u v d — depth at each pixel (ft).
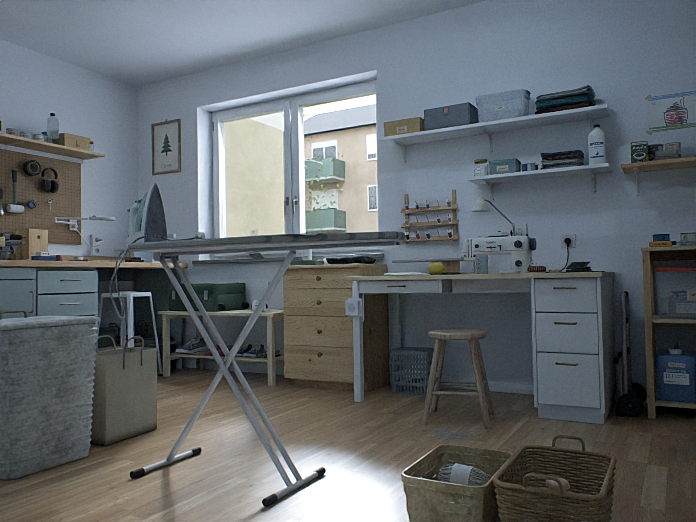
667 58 10.825
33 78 14.765
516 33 12.163
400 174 13.376
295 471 6.857
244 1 12.339
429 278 10.674
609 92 11.286
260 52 15.107
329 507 6.198
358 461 7.726
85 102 16.037
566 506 4.744
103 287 16.353
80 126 15.879
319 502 6.341
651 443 8.344
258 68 15.400
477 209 11.457
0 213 13.665
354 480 7.007
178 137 16.671
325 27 13.673
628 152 11.107
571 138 11.604
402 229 13.328
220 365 7.162
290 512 6.085
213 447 8.497
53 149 14.658
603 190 11.305
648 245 10.917
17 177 14.239
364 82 14.538
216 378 7.312
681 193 10.676
